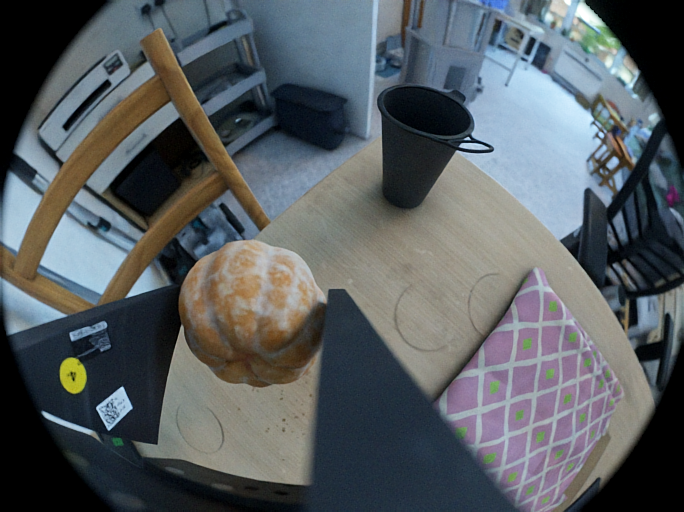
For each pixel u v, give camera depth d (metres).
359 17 0.606
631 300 0.801
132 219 0.882
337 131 1.080
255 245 0.089
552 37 1.526
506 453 0.124
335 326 0.055
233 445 0.151
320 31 0.737
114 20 0.270
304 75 1.033
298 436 0.157
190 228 0.835
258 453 0.149
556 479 0.097
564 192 1.145
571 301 0.187
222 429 0.156
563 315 0.163
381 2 1.214
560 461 0.106
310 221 0.227
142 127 0.640
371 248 0.216
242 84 0.873
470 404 0.146
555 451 0.114
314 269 0.210
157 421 0.056
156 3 0.355
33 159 0.213
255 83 0.920
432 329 0.188
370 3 0.528
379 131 1.291
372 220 0.226
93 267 0.436
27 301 0.135
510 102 1.519
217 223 0.883
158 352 0.069
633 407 0.105
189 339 0.077
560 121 1.504
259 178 1.181
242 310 0.070
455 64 1.073
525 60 2.201
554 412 0.135
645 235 0.265
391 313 0.194
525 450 0.125
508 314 0.175
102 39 0.298
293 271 0.085
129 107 0.158
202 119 0.242
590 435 0.107
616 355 0.150
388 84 1.513
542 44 1.684
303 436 0.157
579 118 1.620
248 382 0.084
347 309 0.068
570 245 0.367
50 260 0.249
